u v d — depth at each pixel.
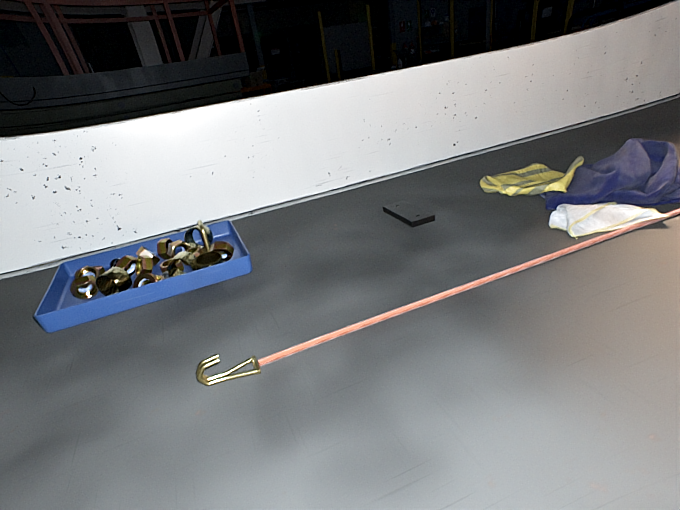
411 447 0.374
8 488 0.411
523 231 0.722
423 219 0.810
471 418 0.393
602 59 1.260
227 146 0.959
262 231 0.909
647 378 0.407
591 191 0.749
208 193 0.981
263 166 1.005
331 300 0.613
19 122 3.686
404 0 13.696
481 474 0.343
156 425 0.444
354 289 0.631
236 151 0.970
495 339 0.485
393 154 1.121
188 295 0.694
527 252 0.655
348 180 1.100
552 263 0.615
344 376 0.467
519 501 0.320
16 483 0.413
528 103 1.221
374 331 0.531
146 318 0.647
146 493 0.374
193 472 0.386
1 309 0.751
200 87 4.134
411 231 0.792
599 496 0.318
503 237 0.713
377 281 0.643
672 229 0.653
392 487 0.344
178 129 0.910
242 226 0.956
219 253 0.734
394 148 1.115
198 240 0.891
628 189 0.733
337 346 0.515
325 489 0.351
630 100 1.359
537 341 0.472
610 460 0.340
